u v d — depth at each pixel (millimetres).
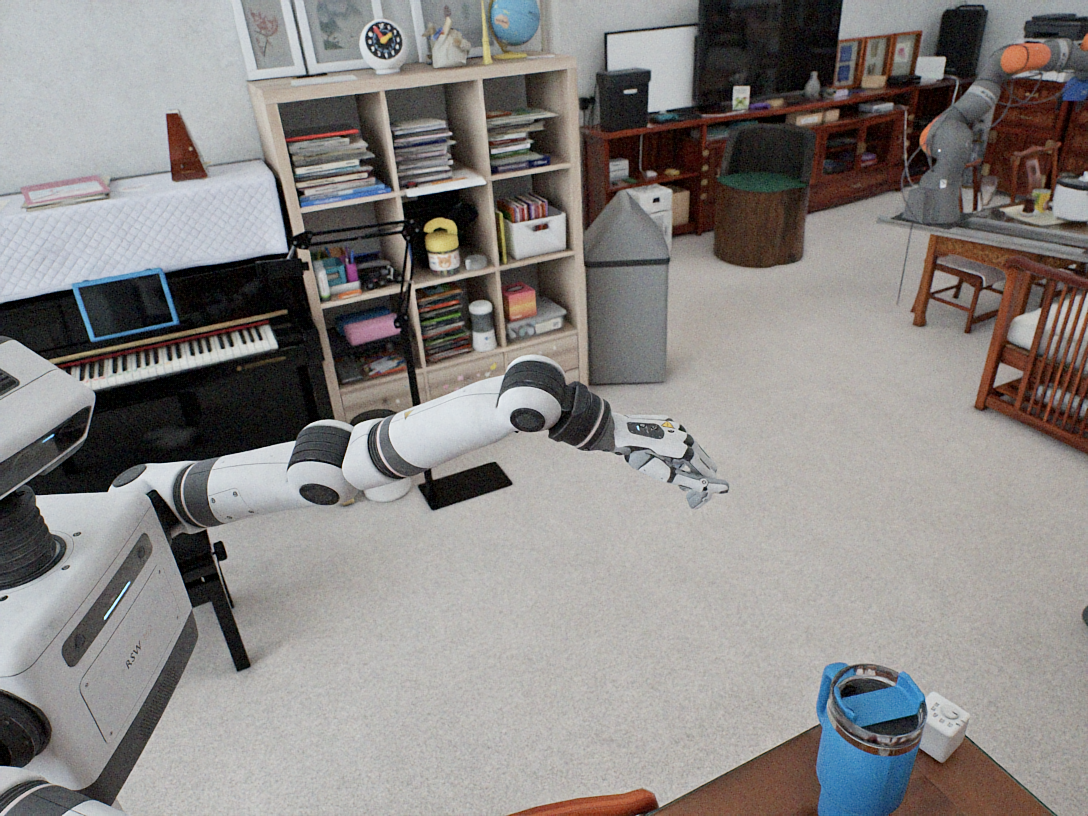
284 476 969
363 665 2298
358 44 2809
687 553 2650
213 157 2809
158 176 2649
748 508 2845
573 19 4972
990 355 3224
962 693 2099
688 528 2765
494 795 1915
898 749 819
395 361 3122
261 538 2849
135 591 936
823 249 5226
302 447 935
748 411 3443
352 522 2902
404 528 2854
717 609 2416
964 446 3115
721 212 5013
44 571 848
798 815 978
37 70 2481
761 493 2919
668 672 2214
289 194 2590
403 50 2637
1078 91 3664
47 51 2471
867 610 2378
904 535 2669
